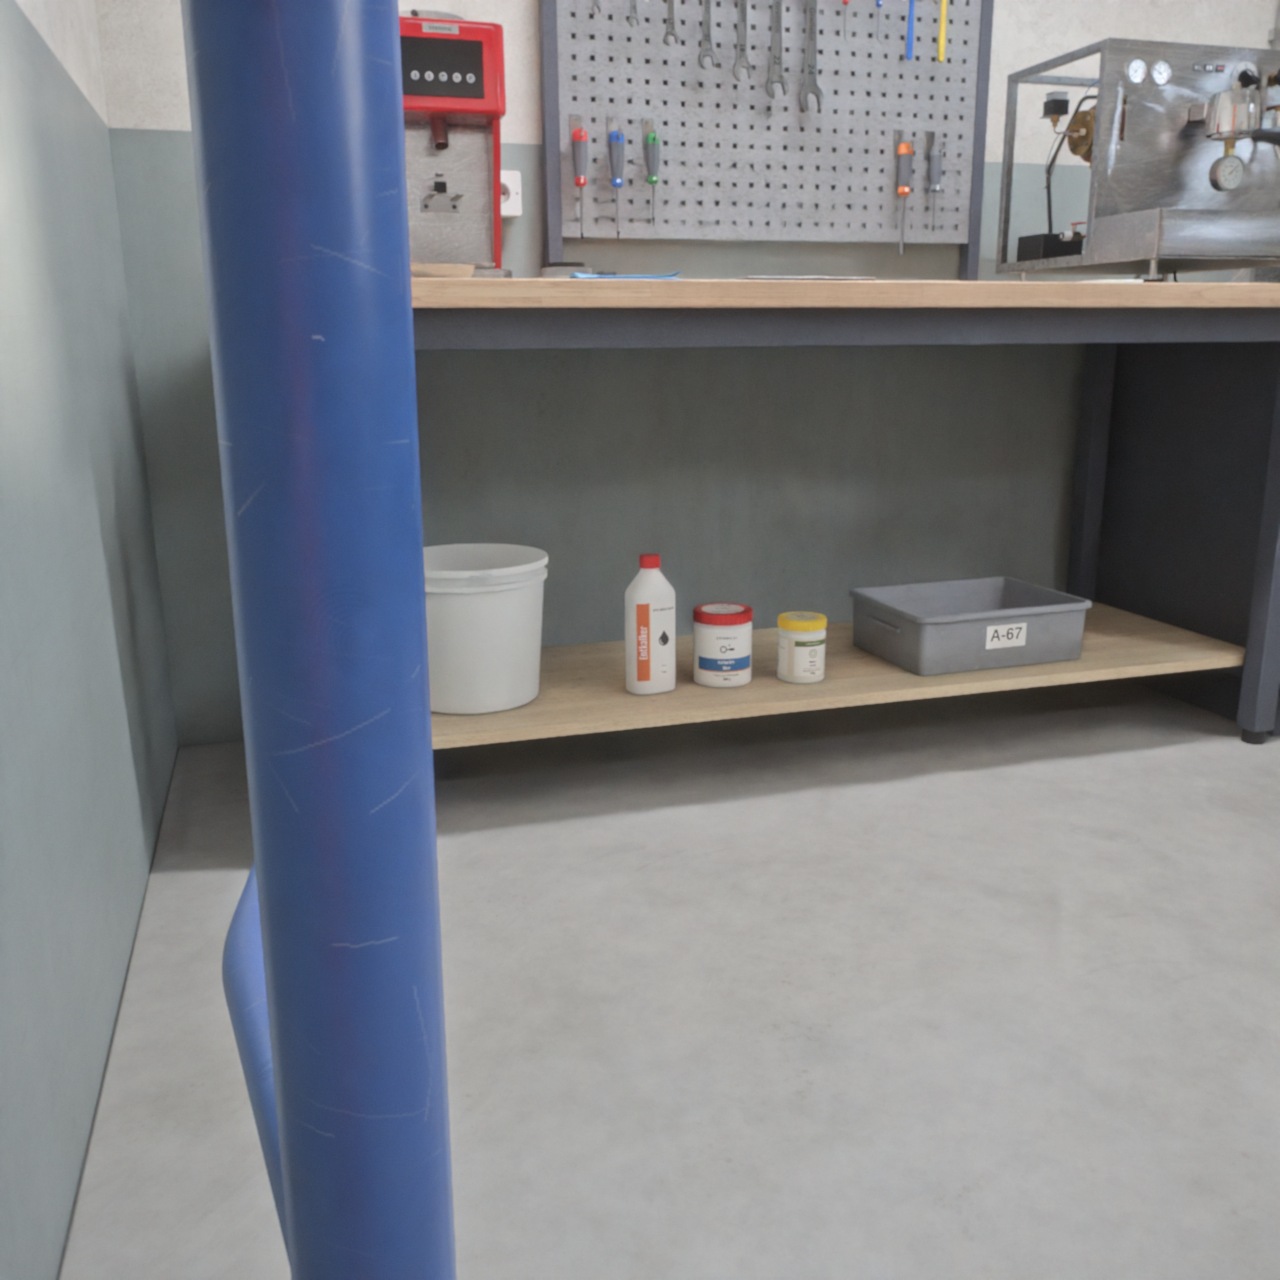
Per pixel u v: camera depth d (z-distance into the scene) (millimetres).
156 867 1905
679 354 2597
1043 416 2897
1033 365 2856
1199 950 1616
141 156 2210
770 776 2280
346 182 137
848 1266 1070
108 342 1938
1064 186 2769
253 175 134
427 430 2478
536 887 1823
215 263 140
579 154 2351
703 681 2239
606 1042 1416
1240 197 2325
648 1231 1114
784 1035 1427
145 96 2189
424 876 164
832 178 2560
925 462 2833
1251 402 2452
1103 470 2852
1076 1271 1062
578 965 1593
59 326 1494
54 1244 1070
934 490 2858
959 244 2727
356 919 157
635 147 2425
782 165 2522
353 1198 168
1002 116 2684
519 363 2501
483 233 2069
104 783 1541
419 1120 170
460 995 1522
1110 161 2225
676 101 2427
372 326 142
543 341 1813
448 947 1643
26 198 1350
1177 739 2469
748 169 2503
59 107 1640
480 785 2247
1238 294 2097
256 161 134
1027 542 2969
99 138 2042
